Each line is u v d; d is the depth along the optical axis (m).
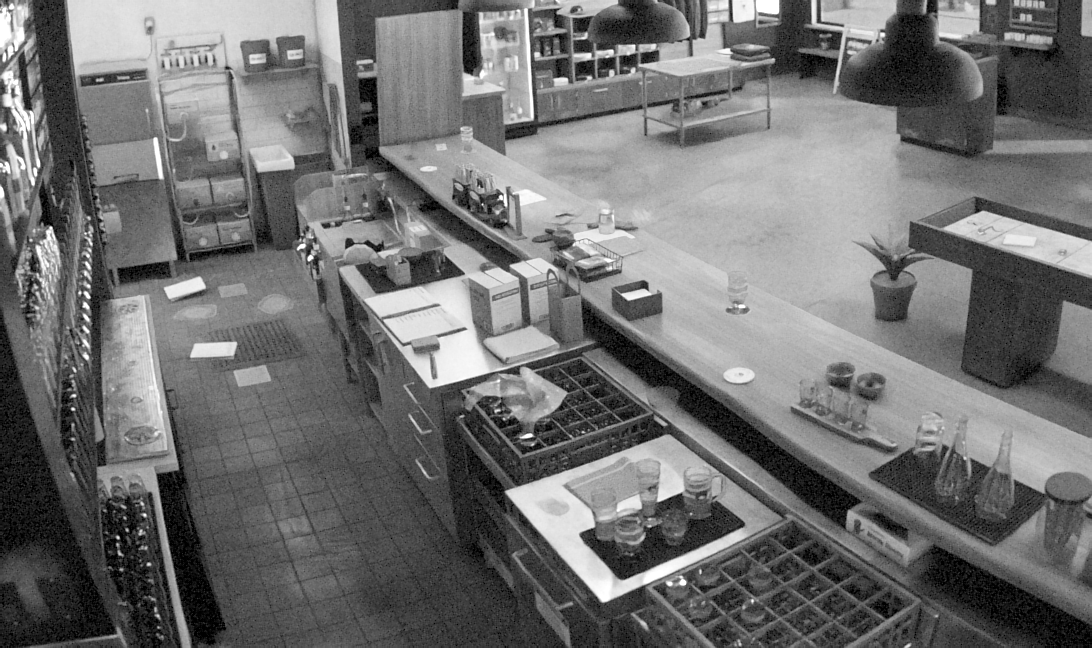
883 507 1.987
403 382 3.425
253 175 7.005
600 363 3.205
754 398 2.584
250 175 6.992
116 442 2.449
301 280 6.092
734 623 1.778
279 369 4.758
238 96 6.459
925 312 5.139
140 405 2.706
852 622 1.812
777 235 6.698
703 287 3.459
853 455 2.212
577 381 3.326
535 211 4.472
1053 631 1.544
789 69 12.911
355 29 9.686
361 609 2.805
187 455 3.777
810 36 12.588
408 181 5.598
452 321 3.539
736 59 9.842
